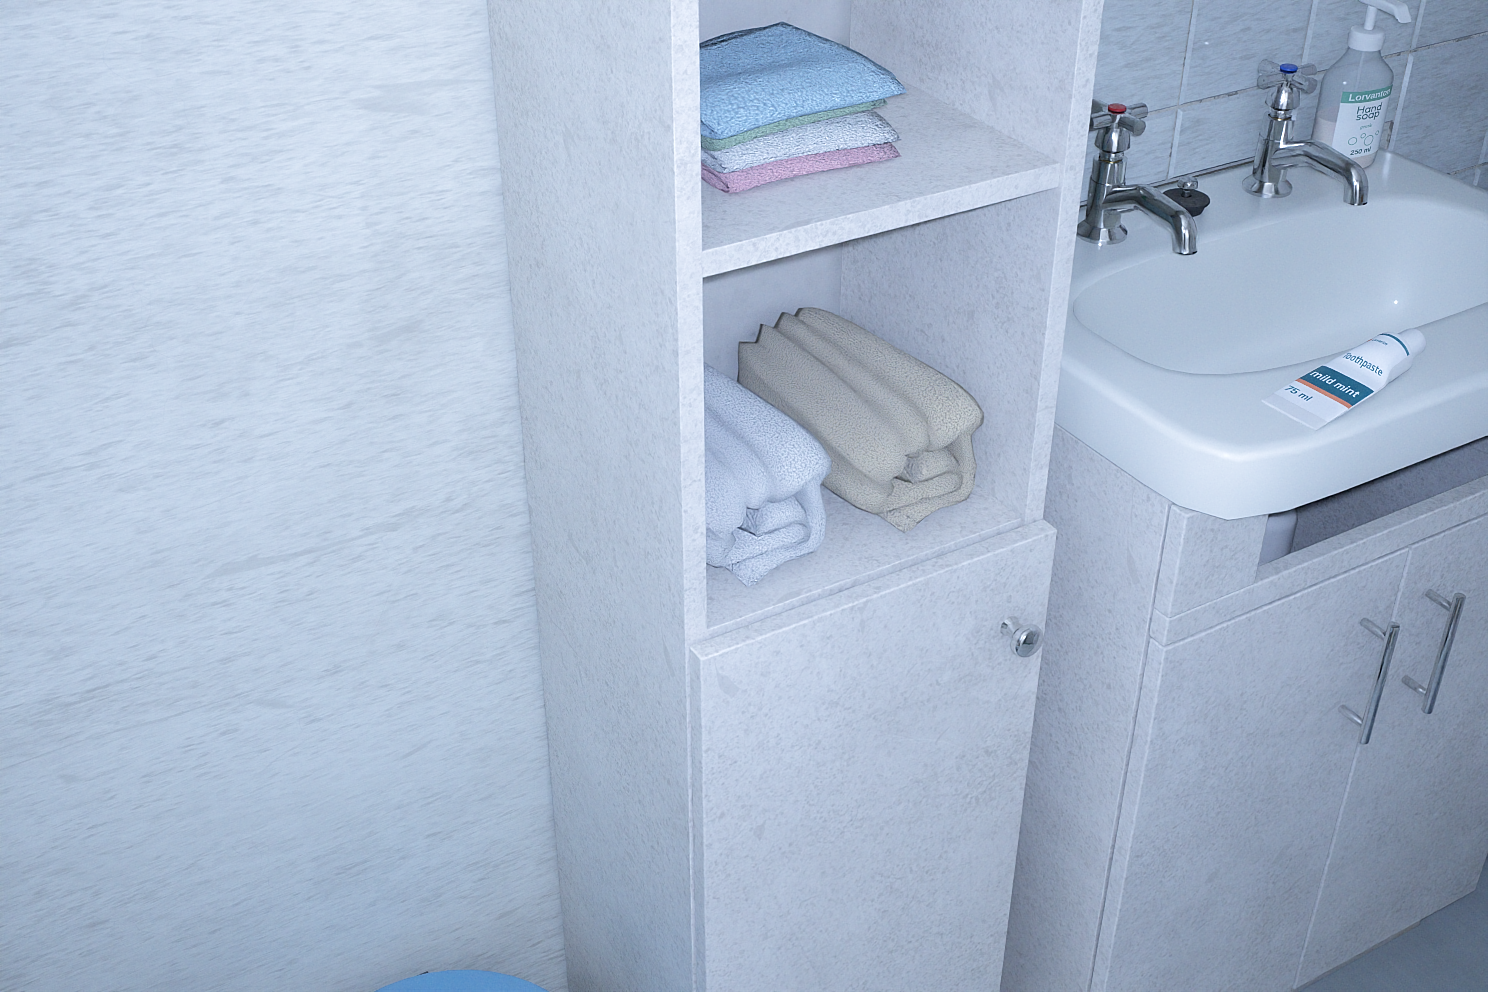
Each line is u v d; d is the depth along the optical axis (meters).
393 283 1.248
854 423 1.278
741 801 1.267
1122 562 1.325
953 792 1.400
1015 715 1.392
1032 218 1.196
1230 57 1.568
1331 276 1.598
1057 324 1.221
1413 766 1.627
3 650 1.230
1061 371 1.316
